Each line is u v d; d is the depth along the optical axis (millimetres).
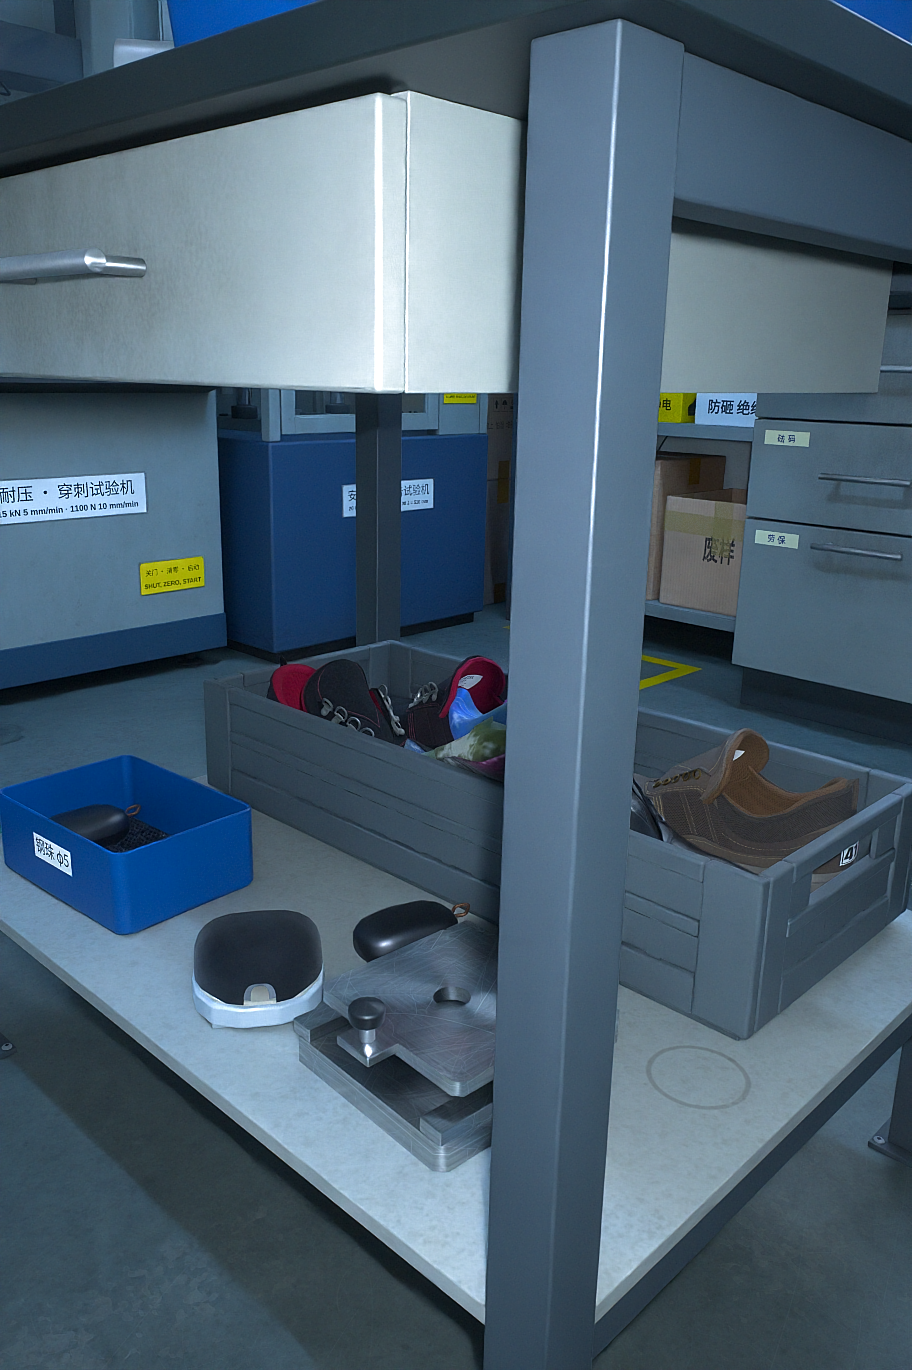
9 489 2049
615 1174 634
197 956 778
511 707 452
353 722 1068
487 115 497
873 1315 799
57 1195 896
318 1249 847
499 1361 539
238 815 943
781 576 2104
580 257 388
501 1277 526
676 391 651
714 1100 701
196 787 1009
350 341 487
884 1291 820
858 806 935
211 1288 809
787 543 2082
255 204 515
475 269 512
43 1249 841
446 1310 795
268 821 1112
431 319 498
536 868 459
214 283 548
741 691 2269
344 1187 619
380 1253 844
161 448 2261
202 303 559
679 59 386
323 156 477
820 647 2074
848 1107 1025
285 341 518
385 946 834
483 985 730
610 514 413
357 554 1329
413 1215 600
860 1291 819
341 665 1096
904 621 1953
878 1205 905
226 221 533
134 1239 853
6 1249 840
